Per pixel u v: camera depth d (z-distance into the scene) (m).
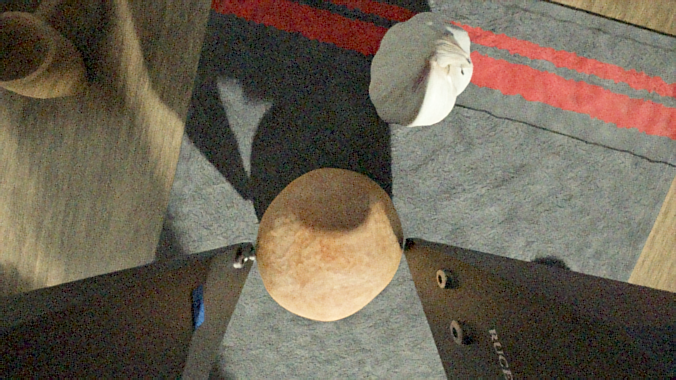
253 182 0.140
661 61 0.125
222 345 0.152
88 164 0.147
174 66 0.139
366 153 0.135
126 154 0.145
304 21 0.129
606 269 0.137
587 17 0.124
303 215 0.095
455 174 0.135
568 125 0.130
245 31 0.131
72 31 0.139
